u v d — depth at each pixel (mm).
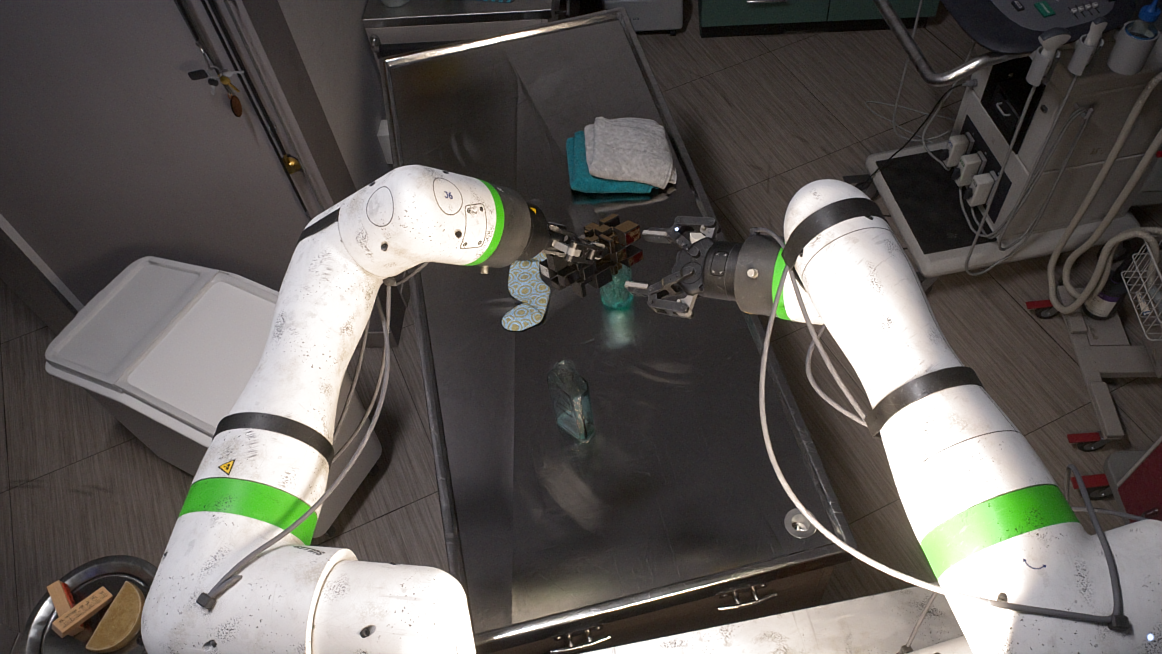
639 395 1585
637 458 1513
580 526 1450
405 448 2578
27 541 2505
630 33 2173
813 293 888
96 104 2023
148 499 2551
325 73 2225
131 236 2405
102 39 1873
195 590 748
